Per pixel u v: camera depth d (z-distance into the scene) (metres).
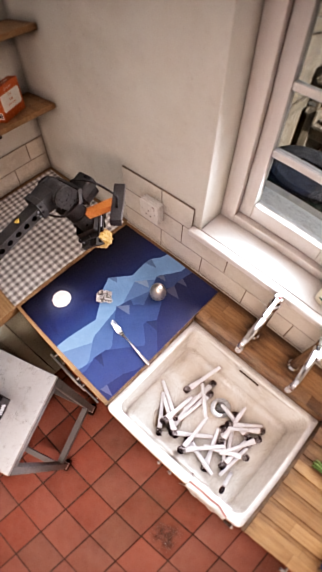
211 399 1.183
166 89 0.696
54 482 1.531
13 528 1.381
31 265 1.204
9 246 0.660
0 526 1.382
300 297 0.867
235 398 1.182
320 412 0.898
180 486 1.528
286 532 0.715
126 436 1.677
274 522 0.732
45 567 1.281
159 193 1.017
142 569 1.290
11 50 0.991
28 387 1.028
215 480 1.020
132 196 1.155
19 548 1.326
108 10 0.618
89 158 1.207
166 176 0.943
